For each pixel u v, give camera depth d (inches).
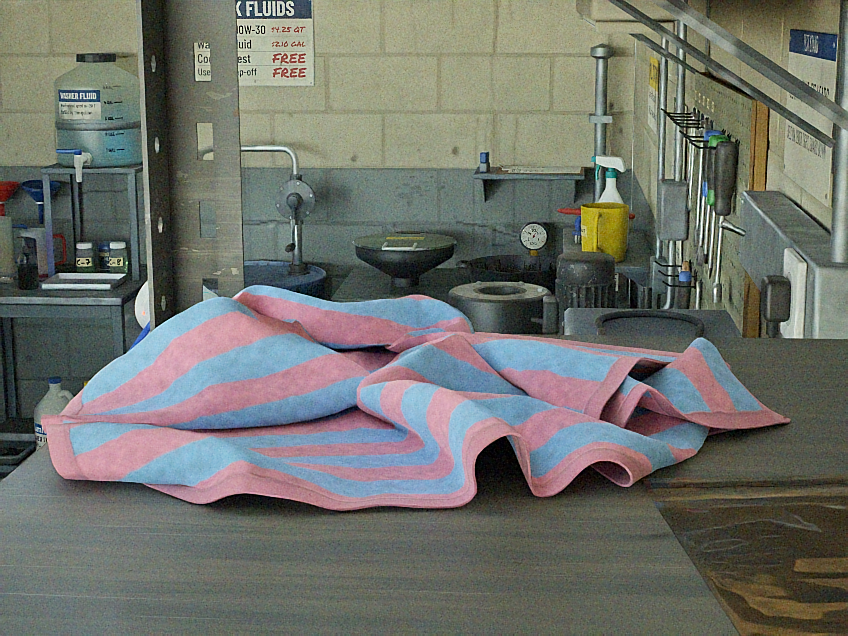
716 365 22.52
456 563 16.86
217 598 15.90
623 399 21.09
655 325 66.05
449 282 204.22
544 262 202.51
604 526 18.03
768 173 76.79
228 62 27.95
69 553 17.22
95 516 18.45
